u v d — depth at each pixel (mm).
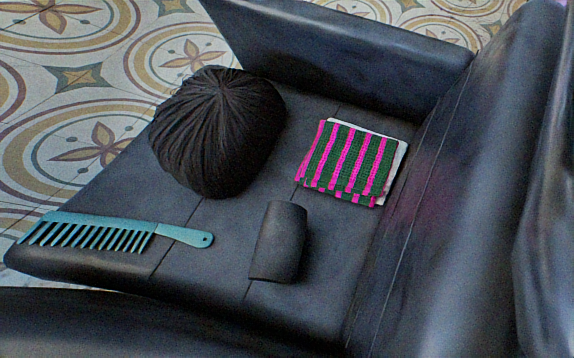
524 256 142
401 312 283
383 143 631
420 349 231
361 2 1372
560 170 173
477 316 238
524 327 144
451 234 269
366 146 625
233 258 524
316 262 555
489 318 240
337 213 594
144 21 1122
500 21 1496
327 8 567
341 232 583
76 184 889
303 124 641
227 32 596
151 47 1090
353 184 594
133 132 972
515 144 298
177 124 503
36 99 955
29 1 1064
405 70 601
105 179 527
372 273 461
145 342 338
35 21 1043
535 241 131
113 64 1039
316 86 695
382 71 615
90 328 336
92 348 327
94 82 1005
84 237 489
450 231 272
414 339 240
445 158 371
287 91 664
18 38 1013
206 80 536
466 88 438
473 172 290
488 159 290
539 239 129
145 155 552
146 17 1130
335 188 591
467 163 303
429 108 686
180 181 524
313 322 520
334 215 591
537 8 378
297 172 597
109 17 1100
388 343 279
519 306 159
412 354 234
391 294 333
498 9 1526
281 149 613
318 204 592
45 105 953
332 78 661
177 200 536
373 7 1375
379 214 613
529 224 138
